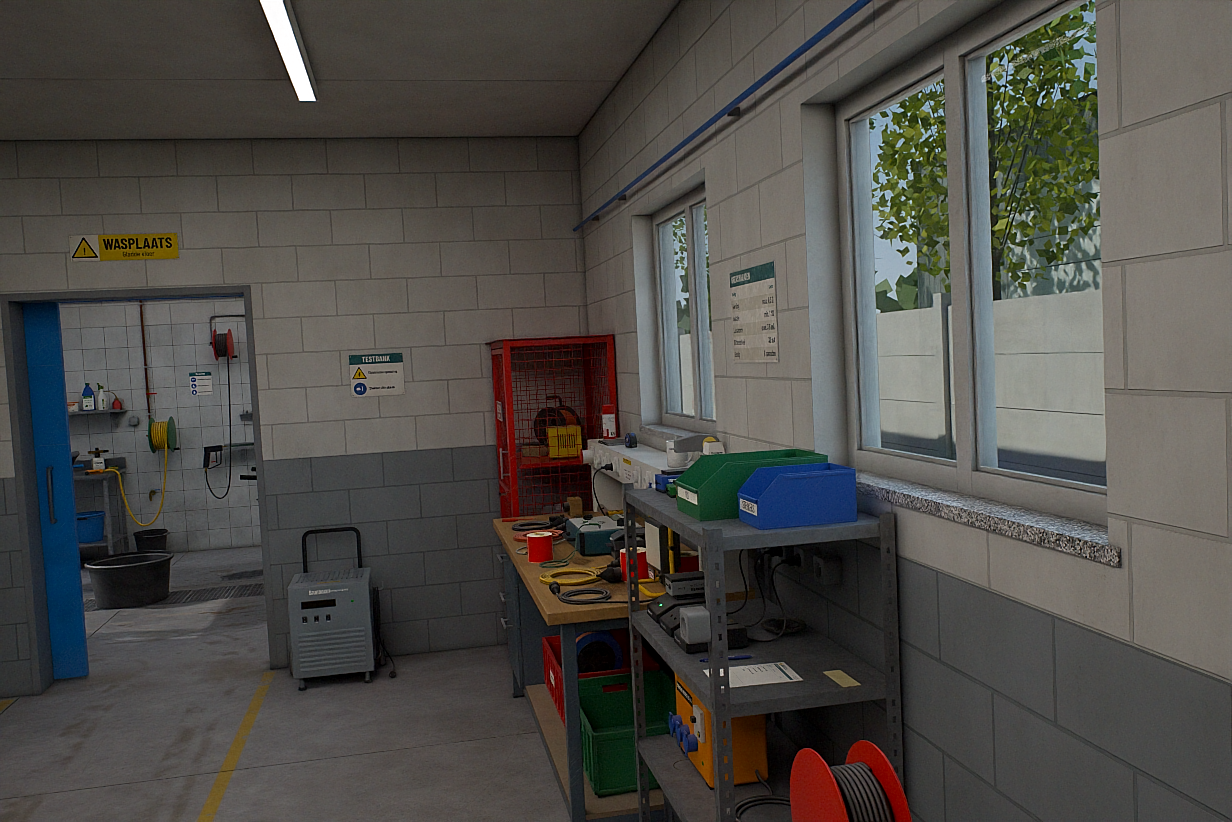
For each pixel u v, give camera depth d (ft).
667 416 15.685
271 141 18.708
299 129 18.095
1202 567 4.760
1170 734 5.033
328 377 19.102
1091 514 6.020
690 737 9.377
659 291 15.762
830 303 9.206
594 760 11.189
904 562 7.664
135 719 16.712
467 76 15.280
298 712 16.645
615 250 17.101
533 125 18.718
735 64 10.674
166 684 18.528
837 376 9.252
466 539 19.764
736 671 8.270
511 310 19.741
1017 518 6.292
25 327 18.674
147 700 17.665
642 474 13.199
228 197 18.600
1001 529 6.336
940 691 7.250
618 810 10.879
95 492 31.753
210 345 31.641
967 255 7.201
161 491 32.145
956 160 7.220
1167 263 4.858
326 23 12.615
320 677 18.474
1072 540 5.658
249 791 13.604
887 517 7.702
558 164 19.799
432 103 16.761
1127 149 5.075
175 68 14.140
